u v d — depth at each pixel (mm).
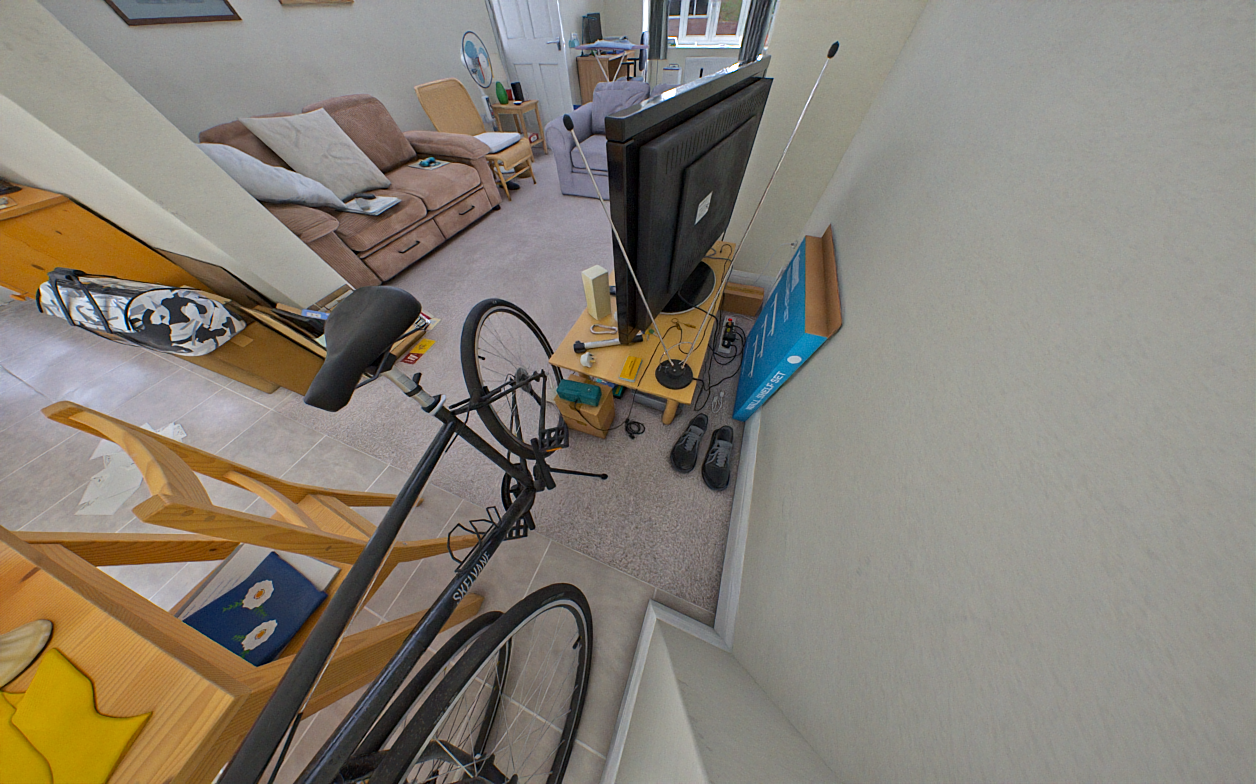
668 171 556
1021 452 283
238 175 1358
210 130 1475
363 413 1379
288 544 445
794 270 1058
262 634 547
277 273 1254
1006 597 258
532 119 3611
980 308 375
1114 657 192
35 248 1164
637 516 1073
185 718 312
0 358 1678
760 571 738
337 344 454
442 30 2535
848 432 568
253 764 258
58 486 1194
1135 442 214
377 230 1775
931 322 449
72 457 1274
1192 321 204
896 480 419
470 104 2666
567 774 713
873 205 770
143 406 1437
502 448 1252
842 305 766
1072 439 249
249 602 584
